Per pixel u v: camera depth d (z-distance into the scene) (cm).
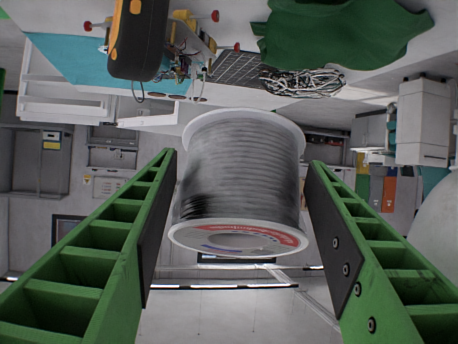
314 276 787.1
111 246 8.0
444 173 401.1
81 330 6.2
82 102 178.7
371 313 6.9
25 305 5.8
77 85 110.6
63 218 644.7
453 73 278.5
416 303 7.4
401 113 311.0
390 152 440.9
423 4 39.0
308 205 12.6
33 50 182.6
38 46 66.9
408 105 301.9
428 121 287.6
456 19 41.0
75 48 69.6
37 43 65.0
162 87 107.0
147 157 682.0
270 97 110.7
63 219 645.3
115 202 8.8
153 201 9.2
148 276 8.6
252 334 487.2
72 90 187.3
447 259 9.2
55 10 49.6
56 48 69.5
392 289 6.5
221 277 730.2
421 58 58.7
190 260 711.8
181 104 154.6
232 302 604.8
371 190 761.8
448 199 10.2
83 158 650.4
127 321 6.9
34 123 544.3
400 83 337.5
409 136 299.2
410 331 5.5
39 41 64.0
